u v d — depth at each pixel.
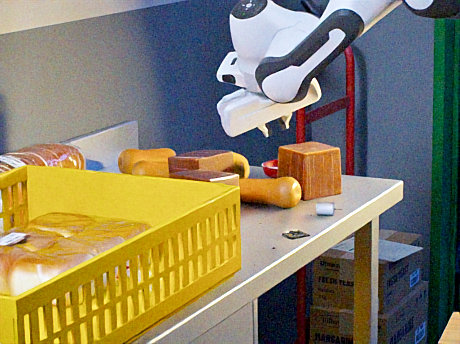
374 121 3.539
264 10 2.155
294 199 2.230
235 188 1.826
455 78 3.481
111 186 1.937
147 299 1.614
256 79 2.147
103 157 2.605
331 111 3.284
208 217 1.752
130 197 1.925
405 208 3.552
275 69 2.099
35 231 1.840
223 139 3.139
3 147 2.330
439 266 3.536
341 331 3.191
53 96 2.460
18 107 2.360
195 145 3.009
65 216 1.932
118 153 2.656
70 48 2.497
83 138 2.531
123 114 2.701
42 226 1.897
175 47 2.878
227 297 1.789
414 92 3.462
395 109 3.501
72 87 2.516
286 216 2.196
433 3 1.810
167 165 2.404
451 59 3.449
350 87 3.388
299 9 3.487
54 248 1.755
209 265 1.778
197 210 1.719
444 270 3.574
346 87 3.396
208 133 3.064
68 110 2.511
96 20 2.572
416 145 3.494
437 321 3.577
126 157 2.498
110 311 1.532
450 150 3.518
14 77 2.340
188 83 2.949
